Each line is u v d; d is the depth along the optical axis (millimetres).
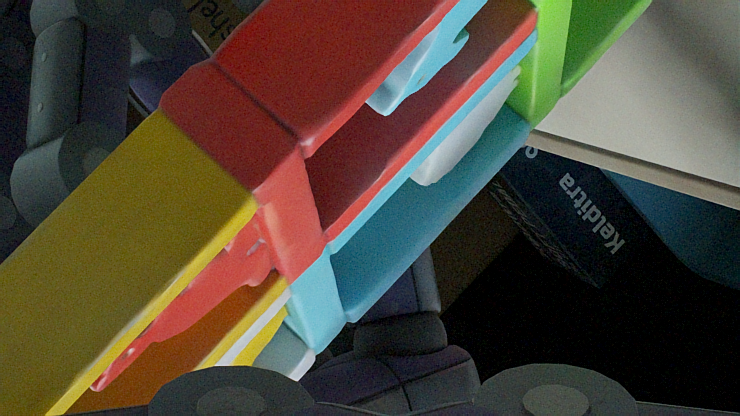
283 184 332
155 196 322
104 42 495
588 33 463
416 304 534
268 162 323
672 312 2395
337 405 254
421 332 534
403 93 374
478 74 389
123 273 319
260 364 447
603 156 654
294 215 352
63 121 486
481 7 391
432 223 454
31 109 497
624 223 1961
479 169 457
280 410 251
